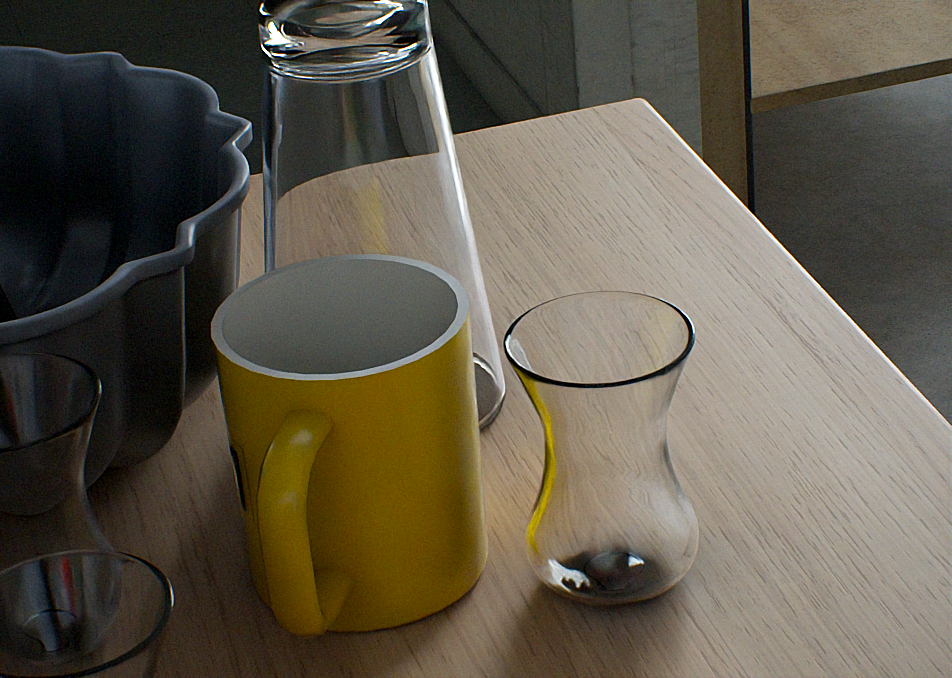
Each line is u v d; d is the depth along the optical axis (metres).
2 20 3.354
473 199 1.073
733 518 0.844
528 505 0.861
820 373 0.923
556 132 1.127
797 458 0.874
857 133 2.841
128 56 3.208
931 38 2.656
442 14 3.121
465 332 0.783
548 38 2.400
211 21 3.292
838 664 0.770
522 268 1.014
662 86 2.376
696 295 0.983
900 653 0.772
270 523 0.738
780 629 0.788
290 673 0.788
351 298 0.831
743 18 2.513
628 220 1.045
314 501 0.778
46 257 1.022
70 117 1.002
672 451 0.884
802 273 0.992
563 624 0.799
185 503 0.879
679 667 0.775
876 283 2.528
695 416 0.904
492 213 1.060
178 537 0.861
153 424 0.872
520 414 0.914
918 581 0.804
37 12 3.370
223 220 0.866
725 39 2.374
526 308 0.985
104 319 0.825
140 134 0.986
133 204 0.997
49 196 1.022
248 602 0.823
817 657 0.774
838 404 0.903
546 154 1.107
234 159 0.897
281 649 0.799
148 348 0.852
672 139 1.111
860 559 0.818
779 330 0.954
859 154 2.792
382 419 0.765
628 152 1.103
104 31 3.290
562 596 0.813
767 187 2.738
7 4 3.405
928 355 2.395
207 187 0.946
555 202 1.065
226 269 0.887
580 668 0.778
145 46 3.234
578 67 2.328
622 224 1.042
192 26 3.282
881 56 2.624
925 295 2.499
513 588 0.819
